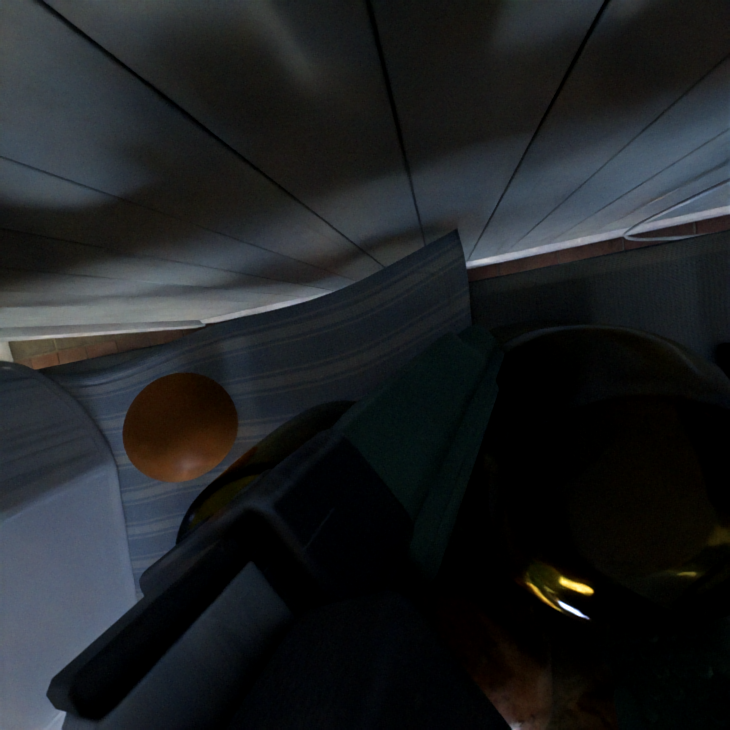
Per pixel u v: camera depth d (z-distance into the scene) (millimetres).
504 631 114
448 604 125
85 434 204
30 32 110
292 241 406
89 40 118
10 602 160
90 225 261
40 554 172
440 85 174
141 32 117
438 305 153
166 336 1244
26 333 682
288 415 180
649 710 73
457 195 351
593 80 194
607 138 277
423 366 51
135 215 259
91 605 197
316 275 677
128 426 142
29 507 168
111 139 169
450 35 143
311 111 176
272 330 175
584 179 375
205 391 154
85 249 308
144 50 124
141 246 328
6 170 178
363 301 161
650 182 440
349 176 259
